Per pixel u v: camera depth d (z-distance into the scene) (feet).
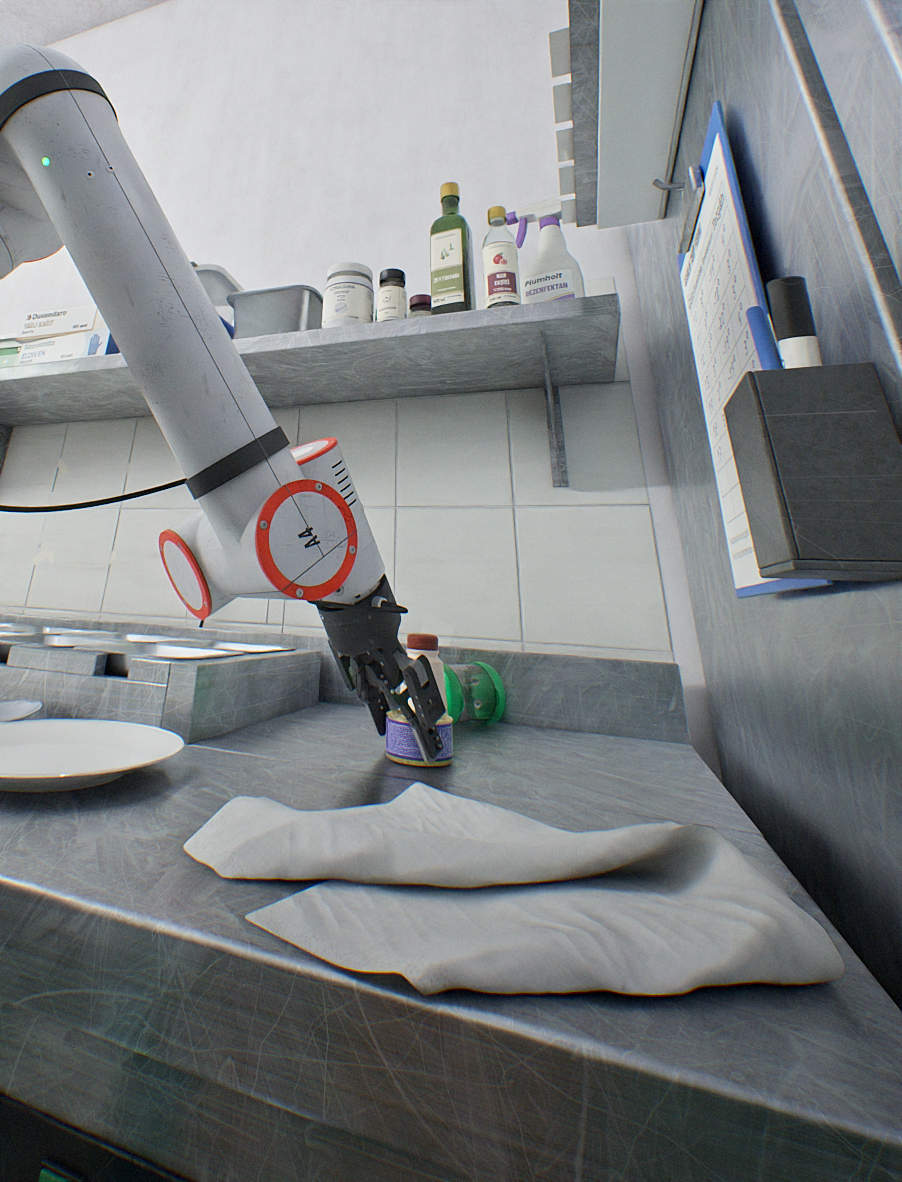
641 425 3.130
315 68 5.207
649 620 2.784
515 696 2.729
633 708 2.557
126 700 2.134
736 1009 0.764
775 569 0.904
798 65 1.047
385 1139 0.715
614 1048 0.683
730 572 1.916
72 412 4.339
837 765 1.203
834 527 0.827
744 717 1.944
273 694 2.554
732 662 2.028
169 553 1.657
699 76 1.643
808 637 1.286
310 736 2.214
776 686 1.556
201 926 0.889
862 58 0.849
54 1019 0.896
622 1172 0.639
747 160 1.336
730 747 2.213
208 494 1.362
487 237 3.913
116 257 1.362
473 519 3.246
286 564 1.293
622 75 1.737
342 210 4.457
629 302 3.407
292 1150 0.794
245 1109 0.828
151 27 6.460
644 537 2.922
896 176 0.799
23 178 1.559
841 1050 0.699
